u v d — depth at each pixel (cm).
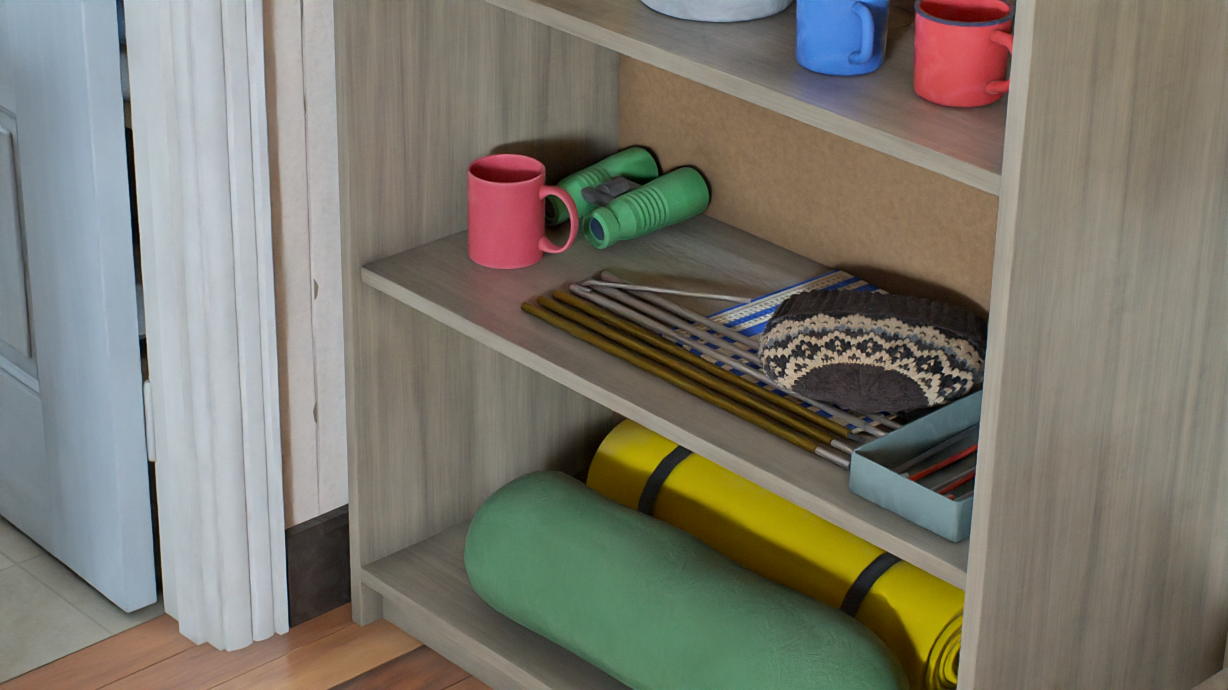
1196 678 245.9
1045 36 195.6
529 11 239.6
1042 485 216.1
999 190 202.8
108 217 270.4
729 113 277.7
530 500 271.6
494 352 290.3
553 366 252.2
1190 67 210.5
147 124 263.2
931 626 256.4
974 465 233.8
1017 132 198.2
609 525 265.8
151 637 288.1
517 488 274.2
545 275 270.4
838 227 270.2
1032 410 211.3
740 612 252.0
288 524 287.1
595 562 262.4
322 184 274.3
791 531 271.1
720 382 246.8
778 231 277.2
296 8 264.1
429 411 286.4
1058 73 198.3
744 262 273.6
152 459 284.1
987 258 255.9
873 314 249.6
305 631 289.5
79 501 291.7
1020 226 201.5
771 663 246.8
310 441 285.2
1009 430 209.9
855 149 265.2
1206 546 238.8
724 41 229.5
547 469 302.8
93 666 282.9
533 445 299.8
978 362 245.8
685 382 246.8
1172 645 240.5
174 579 289.0
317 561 289.3
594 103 288.1
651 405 244.4
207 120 259.4
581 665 269.7
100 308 274.7
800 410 242.1
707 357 252.8
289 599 288.4
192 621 286.1
